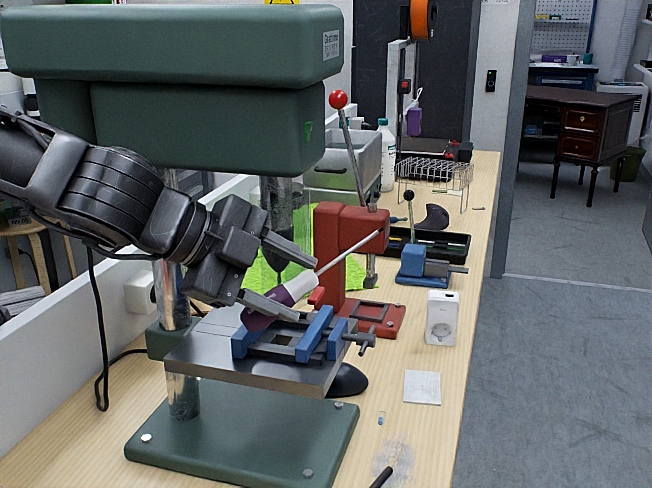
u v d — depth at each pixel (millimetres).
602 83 5635
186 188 3521
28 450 881
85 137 740
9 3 2943
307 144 678
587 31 5863
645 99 5458
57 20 662
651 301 3222
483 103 3161
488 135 3214
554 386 2527
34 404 919
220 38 616
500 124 3176
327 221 1137
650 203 3984
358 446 887
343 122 1131
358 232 1125
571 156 4624
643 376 2590
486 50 3063
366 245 1130
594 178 4550
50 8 669
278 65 609
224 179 3767
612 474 2062
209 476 820
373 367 1075
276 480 791
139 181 574
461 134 2641
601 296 3277
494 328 2968
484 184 2105
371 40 2604
